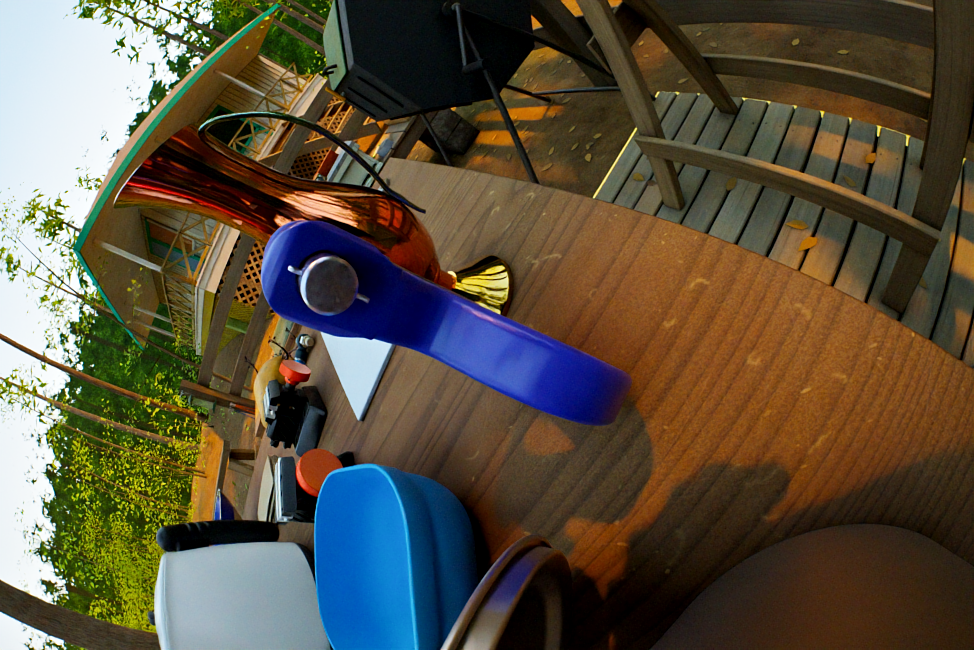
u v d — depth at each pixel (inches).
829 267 24.60
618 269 5.33
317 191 4.57
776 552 2.16
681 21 32.96
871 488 2.13
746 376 3.57
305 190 4.47
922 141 17.24
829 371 2.88
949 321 14.70
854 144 23.70
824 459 2.63
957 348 13.70
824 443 2.69
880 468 2.13
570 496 4.62
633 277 5.10
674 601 3.11
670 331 4.44
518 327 2.87
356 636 4.92
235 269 88.24
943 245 15.75
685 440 3.84
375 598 5.90
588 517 4.32
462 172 10.21
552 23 43.14
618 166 47.07
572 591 3.71
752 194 32.03
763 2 22.08
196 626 4.62
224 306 90.26
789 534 2.59
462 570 4.38
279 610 6.48
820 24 19.24
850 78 16.93
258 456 19.63
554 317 5.92
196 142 3.24
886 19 12.11
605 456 4.49
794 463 2.86
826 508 2.42
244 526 10.35
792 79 22.68
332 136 4.35
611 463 4.40
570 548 4.30
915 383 2.08
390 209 5.14
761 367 3.47
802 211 27.54
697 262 4.44
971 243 13.19
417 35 27.97
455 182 10.28
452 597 4.00
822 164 26.44
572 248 6.14
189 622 4.57
